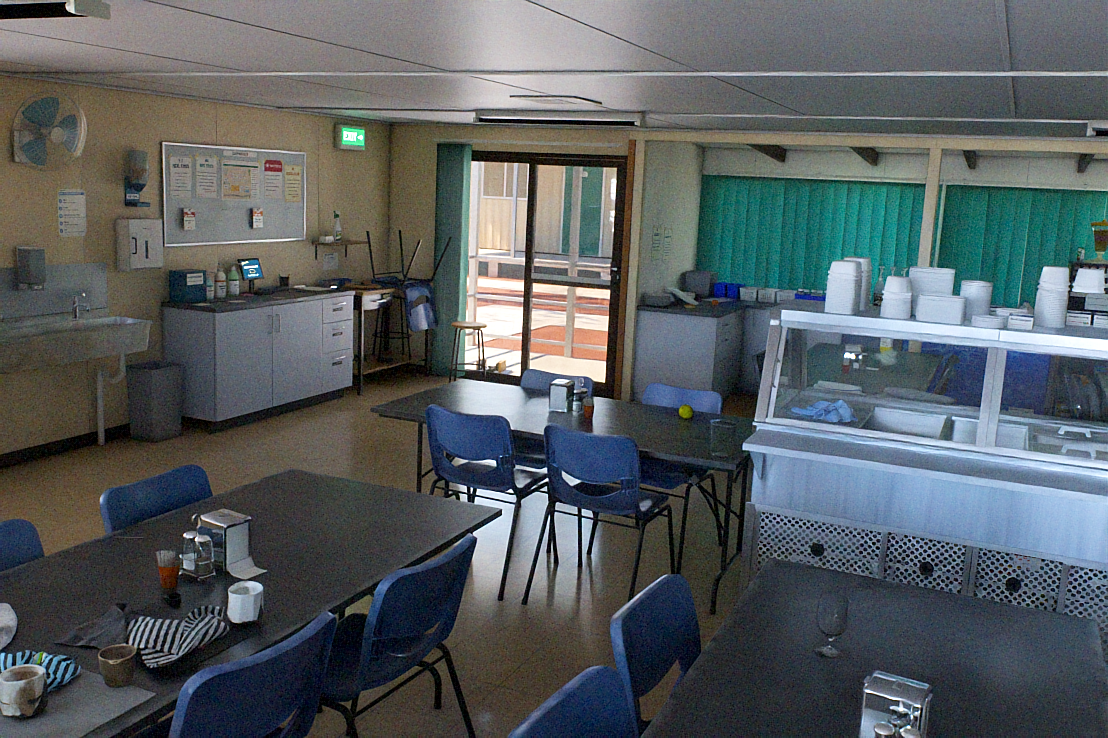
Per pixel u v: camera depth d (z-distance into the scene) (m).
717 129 8.170
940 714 2.230
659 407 5.212
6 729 1.994
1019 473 3.693
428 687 3.743
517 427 4.647
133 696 2.140
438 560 2.788
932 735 2.141
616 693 2.203
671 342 8.655
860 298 4.299
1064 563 3.803
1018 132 6.930
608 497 4.372
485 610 4.435
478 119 7.188
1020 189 8.812
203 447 6.795
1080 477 3.677
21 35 4.108
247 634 2.450
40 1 2.885
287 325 7.659
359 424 7.618
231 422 7.322
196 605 2.605
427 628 2.871
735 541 5.459
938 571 4.023
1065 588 3.814
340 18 3.259
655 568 5.018
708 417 5.036
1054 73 3.709
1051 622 2.751
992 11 2.613
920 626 2.686
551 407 4.998
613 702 2.195
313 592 2.719
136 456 6.513
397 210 9.543
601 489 4.731
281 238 8.209
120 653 2.219
